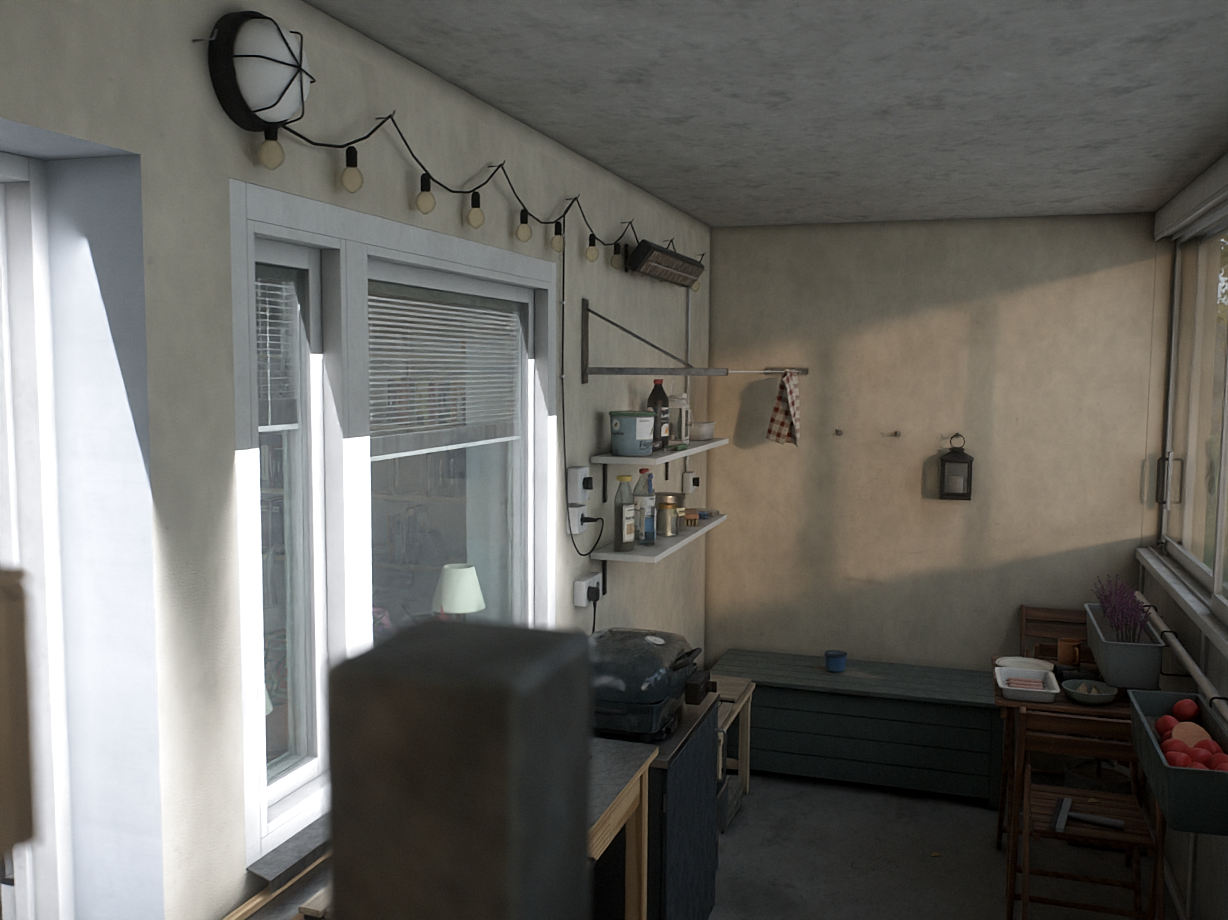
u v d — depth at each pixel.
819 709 4.587
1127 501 4.596
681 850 2.967
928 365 4.805
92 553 1.681
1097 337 4.580
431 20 2.058
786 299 4.977
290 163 1.939
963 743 4.411
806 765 4.625
